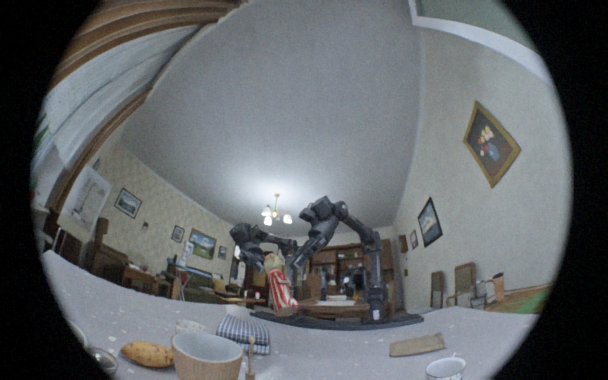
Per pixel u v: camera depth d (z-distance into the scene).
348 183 2.660
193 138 1.922
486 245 0.574
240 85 1.352
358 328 0.457
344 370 0.180
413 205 2.350
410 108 1.406
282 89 1.407
